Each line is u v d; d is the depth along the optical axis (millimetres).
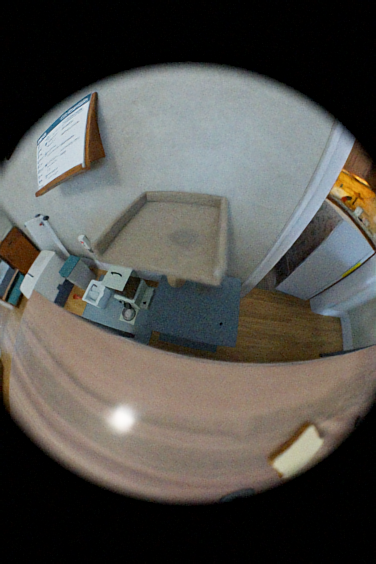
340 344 682
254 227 437
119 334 625
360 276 379
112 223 270
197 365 139
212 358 772
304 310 921
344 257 416
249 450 64
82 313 891
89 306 923
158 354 145
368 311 436
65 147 132
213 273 227
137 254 266
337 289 616
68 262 792
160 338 818
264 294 1010
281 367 129
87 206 469
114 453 55
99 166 285
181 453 70
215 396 118
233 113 117
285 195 279
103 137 182
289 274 815
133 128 174
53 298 768
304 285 808
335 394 76
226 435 85
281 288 973
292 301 971
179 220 328
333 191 714
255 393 115
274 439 67
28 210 432
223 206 306
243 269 690
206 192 366
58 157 150
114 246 281
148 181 356
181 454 69
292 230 365
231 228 476
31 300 166
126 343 149
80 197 414
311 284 758
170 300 555
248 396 114
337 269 511
